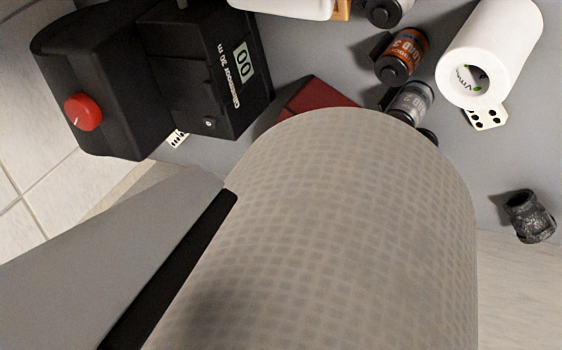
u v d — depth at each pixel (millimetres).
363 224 77
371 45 485
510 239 557
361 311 65
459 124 489
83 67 488
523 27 381
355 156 89
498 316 499
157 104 539
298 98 513
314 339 60
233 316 63
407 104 462
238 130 532
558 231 504
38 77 618
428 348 66
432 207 86
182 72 503
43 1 608
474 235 97
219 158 680
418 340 66
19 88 602
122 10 526
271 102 583
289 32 519
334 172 85
